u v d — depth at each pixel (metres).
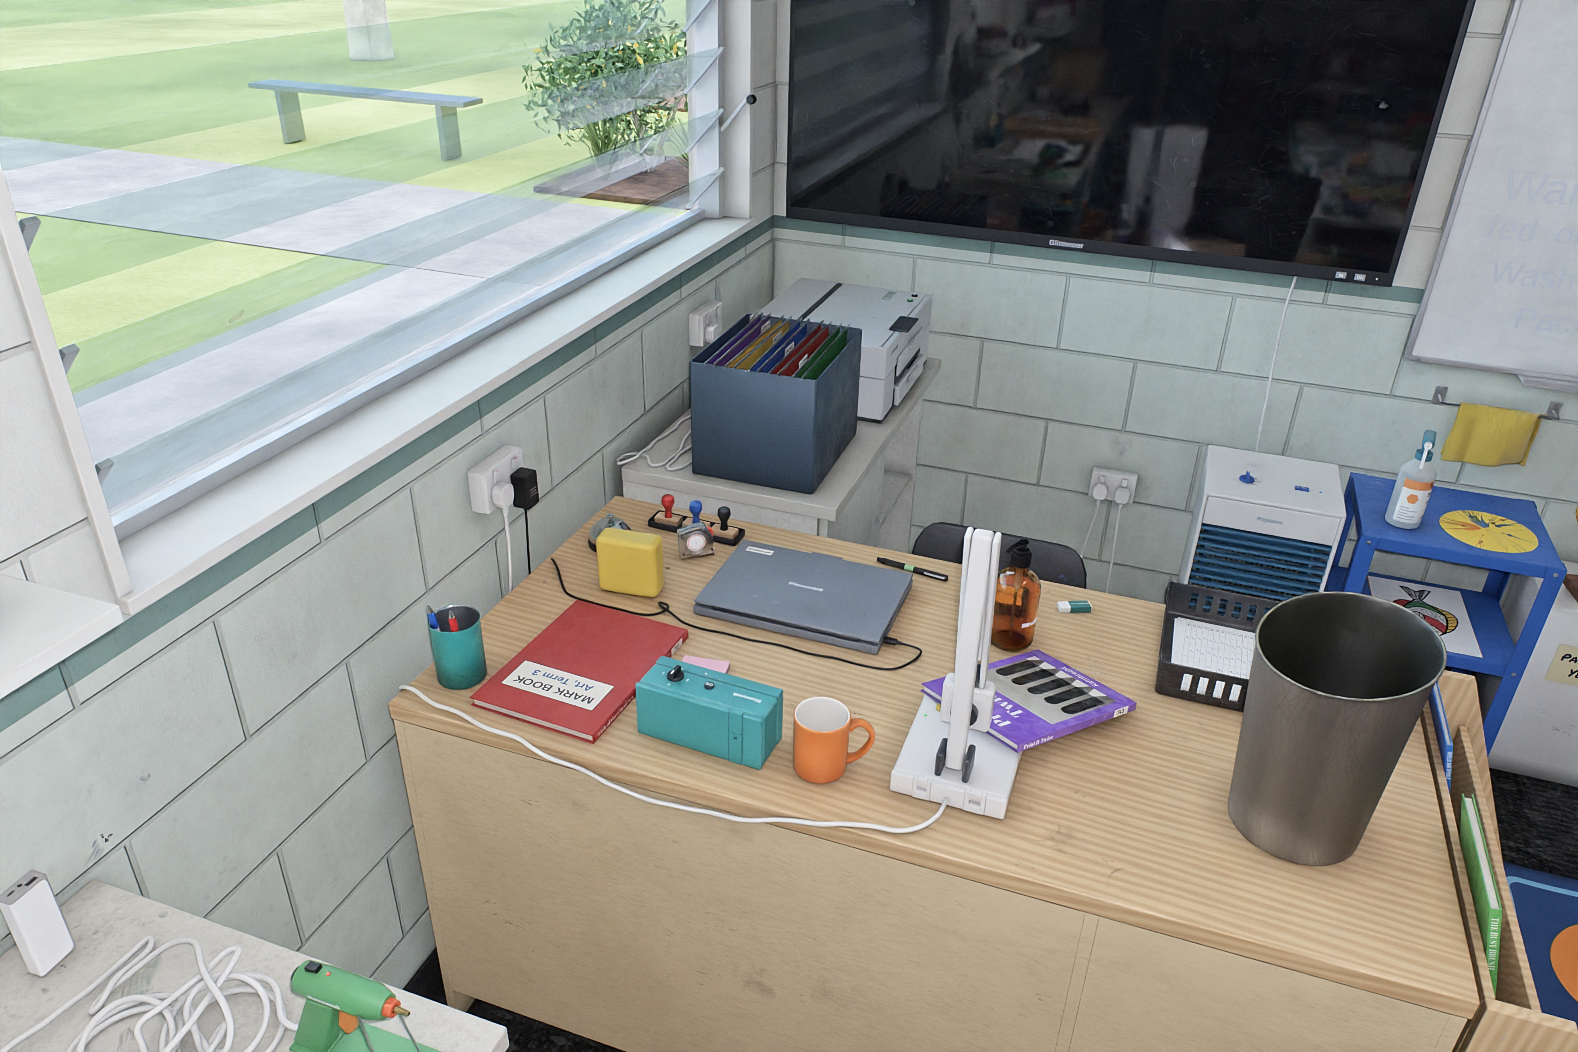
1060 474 3.091
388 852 1.875
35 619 0.966
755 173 2.850
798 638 1.877
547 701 1.688
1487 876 1.368
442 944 1.952
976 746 1.594
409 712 1.693
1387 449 2.766
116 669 1.288
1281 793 1.405
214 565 1.398
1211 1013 1.423
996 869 1.438
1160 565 3.113
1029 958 1.488
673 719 1.611
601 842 1.679
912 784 1.538
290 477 1.536
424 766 1.741
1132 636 1.908
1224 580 2.631
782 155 2.947
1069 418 3.008
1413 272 2.569
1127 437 2.978
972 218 2.778
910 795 1.553
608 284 2.337
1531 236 2.446
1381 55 2.337
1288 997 1.369
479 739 1.666
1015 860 1.452
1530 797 2.655
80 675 1.244
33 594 0.999
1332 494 2.553
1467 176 2.436
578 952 1.826
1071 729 1.614
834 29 2.685
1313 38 2.364
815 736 1.523
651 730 1.640
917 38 2.631
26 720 1.192
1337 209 2.495
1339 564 2.939
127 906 1.275
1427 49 2.305
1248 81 2.441
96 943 1.230
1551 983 2.179
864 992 1.632
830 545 2.152
